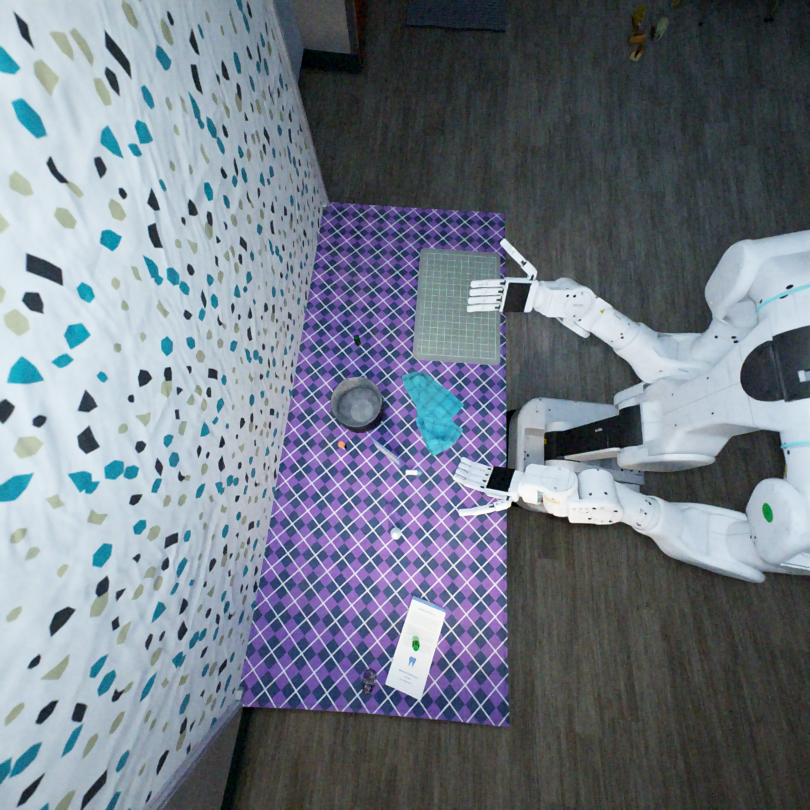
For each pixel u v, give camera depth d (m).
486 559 0.990
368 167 2.399
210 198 0.637
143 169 0.493
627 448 0.958
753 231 2.269
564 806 1.493
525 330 2.075
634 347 0.860
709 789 1.521
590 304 0.816
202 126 0.610
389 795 1.492
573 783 1.511
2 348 0.348
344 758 1.520
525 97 2.578
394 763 1.517
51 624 0.418
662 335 0.905
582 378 1.996
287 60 0.905
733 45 2.680
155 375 0.529
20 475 0.369
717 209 2.316
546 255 2.220
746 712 1.590
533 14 2.787
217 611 0.762
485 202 2.329
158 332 0.530
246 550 0.875
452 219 1.309
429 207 2.314
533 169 2.406
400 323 1.189
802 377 0.534
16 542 0.373
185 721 0.694
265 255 0.865
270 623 0.942
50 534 0.403
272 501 1.021
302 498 1.030
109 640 0.495
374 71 2.633
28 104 0.367
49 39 0.387
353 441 1.078
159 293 0.527
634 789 1.513
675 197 2.343
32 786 0.430
